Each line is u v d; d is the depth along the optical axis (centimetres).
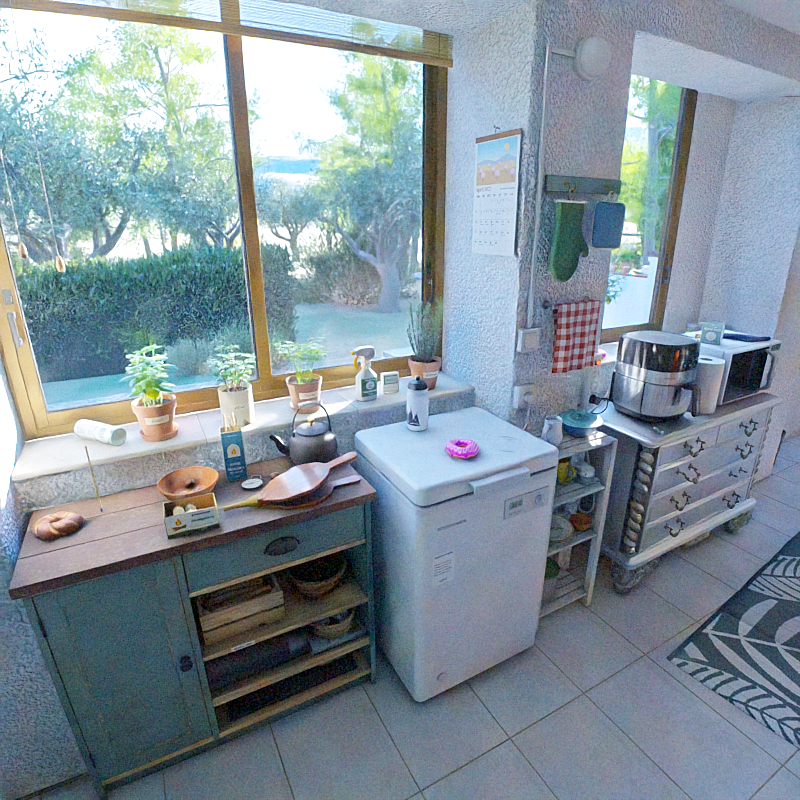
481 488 138.4
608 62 147.6
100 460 138.3
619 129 166.7
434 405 193.2
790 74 204.1
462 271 192.3
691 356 189.4
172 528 122.2
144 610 124.2
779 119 240.3
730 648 183.8
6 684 123.5
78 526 126.8
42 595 110.3
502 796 136.8
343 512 144.2
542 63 144.8
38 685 127.7
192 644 133.0
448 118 183.2
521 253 162.4
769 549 240.8
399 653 166.4
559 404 193.2
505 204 162.3
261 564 136.1
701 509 222.8
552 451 154.3
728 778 138.9
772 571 224.6
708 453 210.0
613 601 209.9
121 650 124.3
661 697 165.5
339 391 192.5
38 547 118.8
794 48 200.4
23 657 123.7
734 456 223.3
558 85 149.8
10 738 128.0
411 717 160.6
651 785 138.2
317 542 143.0
